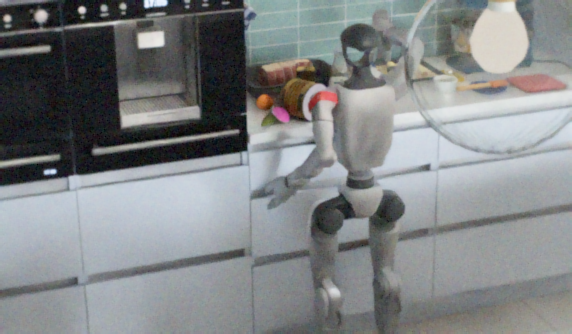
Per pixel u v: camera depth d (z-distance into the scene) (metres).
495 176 4.423
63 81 3.706
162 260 4.051
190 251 4.078
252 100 4.335
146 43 3.845
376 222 4.062
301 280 4.280
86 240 3.925
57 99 3.720
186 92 4.052
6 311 3.913
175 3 3.746
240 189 4.062
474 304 4.680
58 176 3.811
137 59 3.936
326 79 4.360
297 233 4.205
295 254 4.288
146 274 4.051
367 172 3.905
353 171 3.853
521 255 4.600
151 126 3.877
